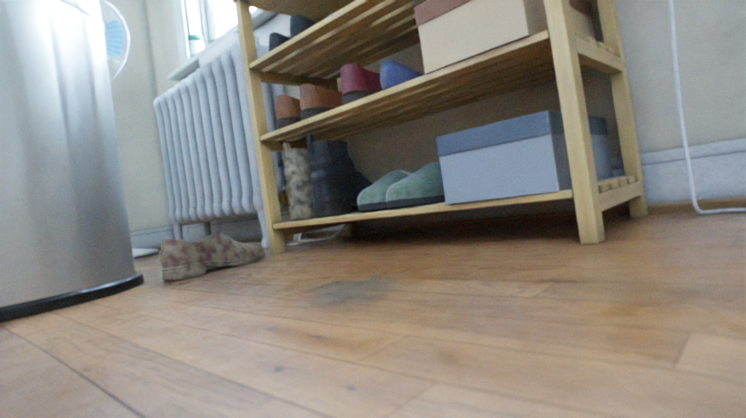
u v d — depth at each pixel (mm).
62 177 753
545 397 210
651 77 807
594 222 592
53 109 754
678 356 229
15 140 710
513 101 996
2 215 693
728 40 733
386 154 1268
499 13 651
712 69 747
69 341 472
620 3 829
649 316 293
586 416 187
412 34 1047
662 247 502
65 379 344
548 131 621
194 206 1676
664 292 338
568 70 596
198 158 1638
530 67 768
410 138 1203
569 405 198
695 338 248
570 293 379
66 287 737
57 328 554
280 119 1075
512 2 635
